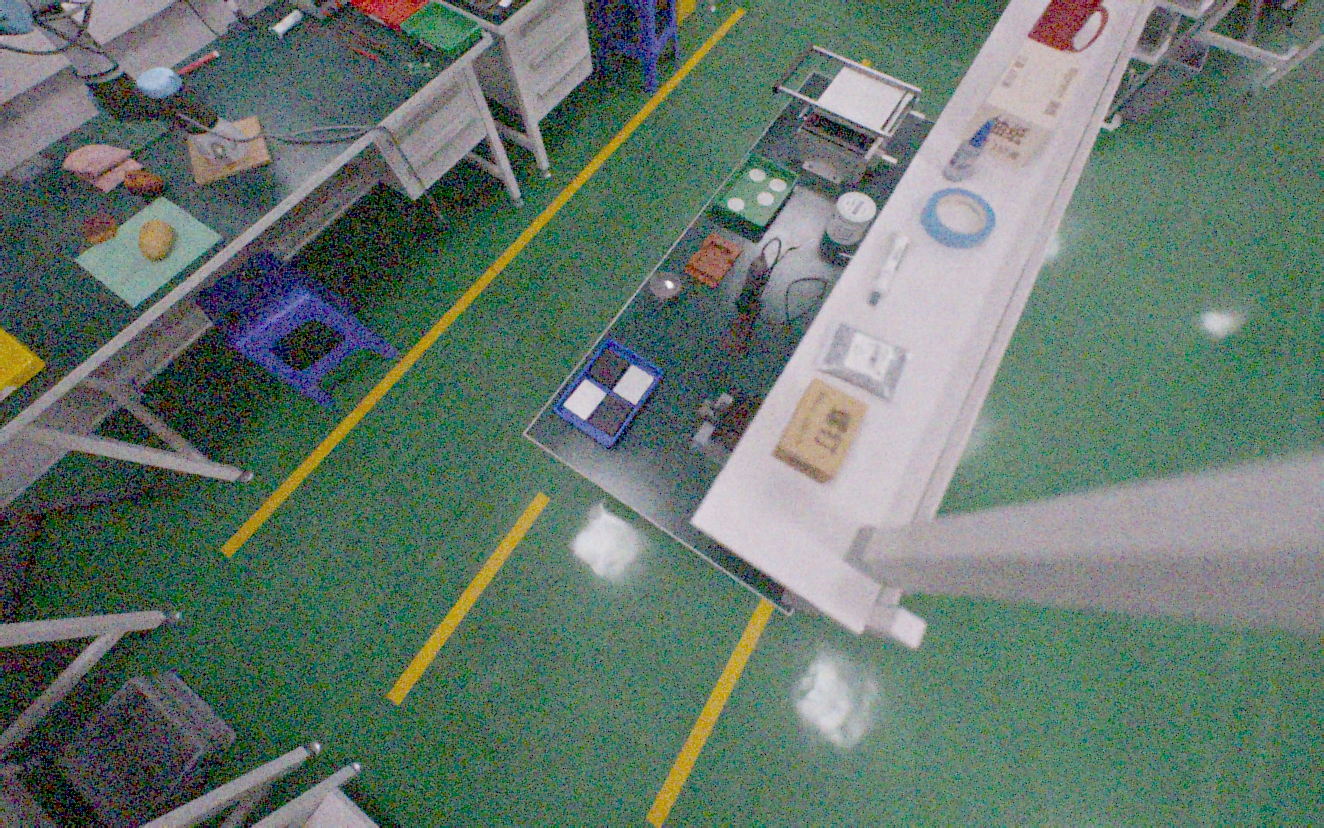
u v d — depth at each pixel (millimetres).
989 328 681
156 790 1391
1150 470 1798
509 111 2463
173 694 1442
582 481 1756
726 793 1416
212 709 1479
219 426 1817
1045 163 801
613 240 2165
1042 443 1832
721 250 1228
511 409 1857
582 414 1034
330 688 1503
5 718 1464
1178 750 1470
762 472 600
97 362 1117
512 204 2235
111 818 1284
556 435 1047
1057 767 1450
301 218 1967
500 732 1466
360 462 1772
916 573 442
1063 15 852
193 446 1787
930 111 2501
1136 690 1529
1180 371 1954
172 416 1830
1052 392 1912
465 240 2155
